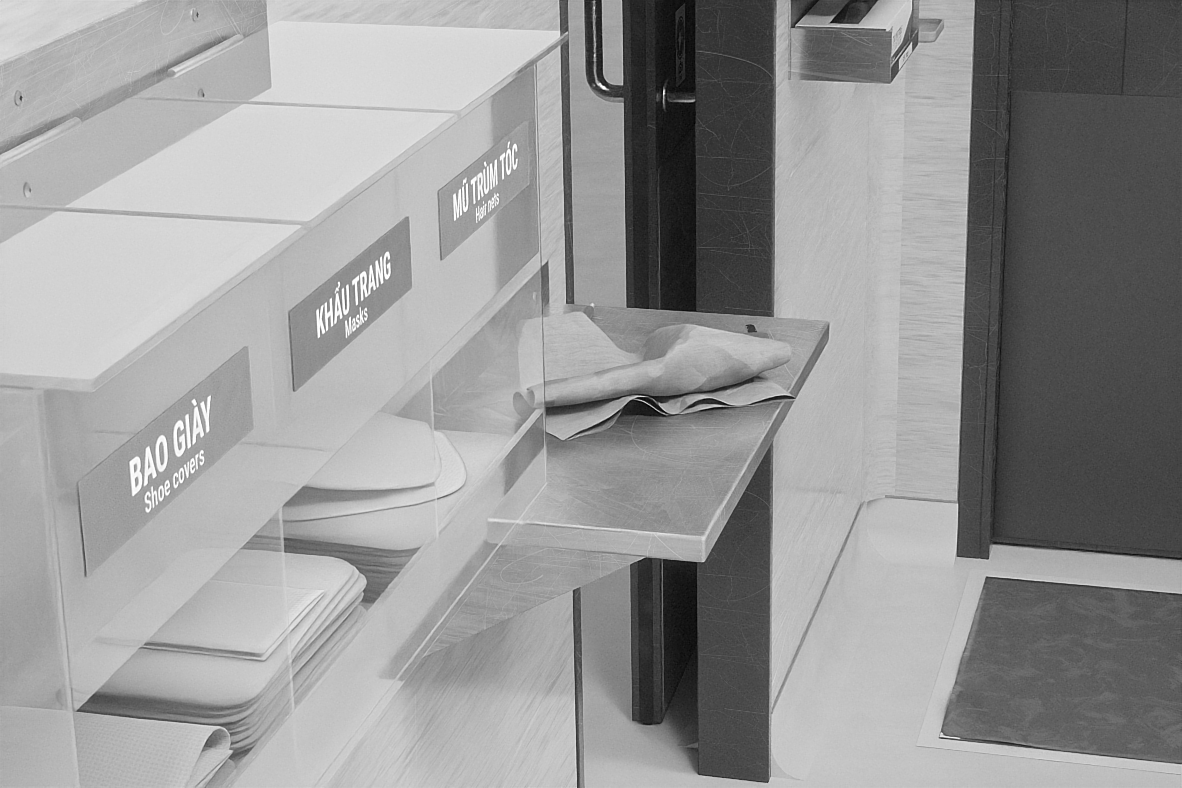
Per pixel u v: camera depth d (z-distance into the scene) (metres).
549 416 1.944
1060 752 3.615
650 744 3.665
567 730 2.428
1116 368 4.166
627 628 4.045
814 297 3.639
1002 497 4.296
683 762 3.611
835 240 3.786
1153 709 3.733
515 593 1.841
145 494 1.017
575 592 2.413
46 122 1.285
